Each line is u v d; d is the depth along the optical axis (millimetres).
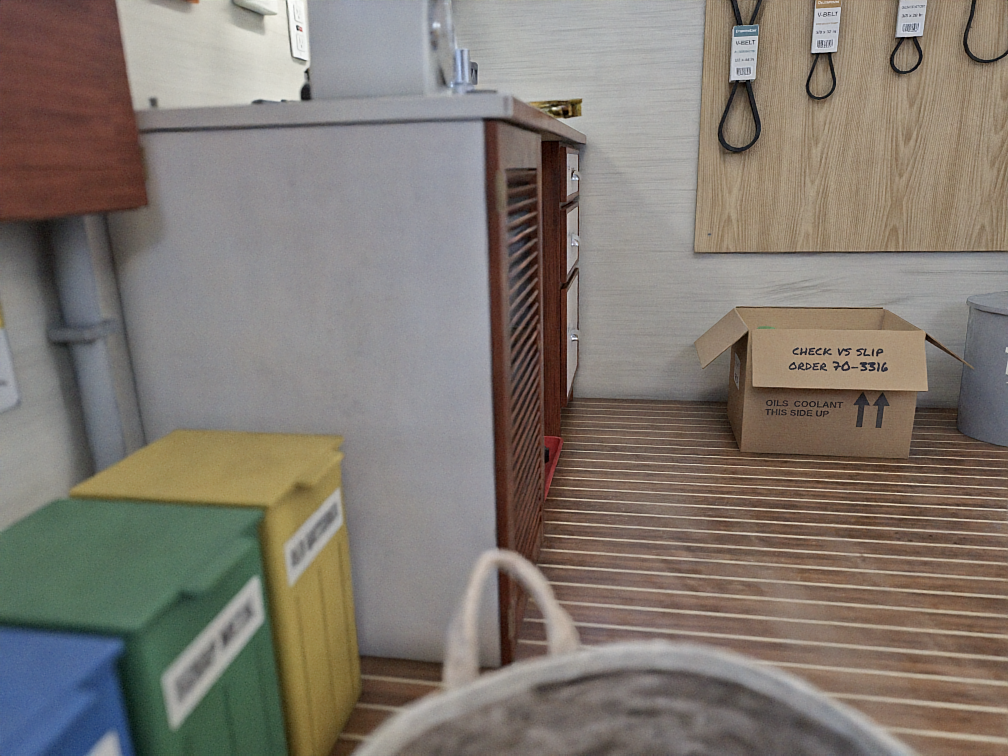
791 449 1794
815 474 1677
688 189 2051
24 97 682
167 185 934
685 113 1997
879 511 1494
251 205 922
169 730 583
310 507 831
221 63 1222
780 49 1901
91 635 546
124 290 987
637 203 2086
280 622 776
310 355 967
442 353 934
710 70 1943
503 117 854
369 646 1085
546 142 1675
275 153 897
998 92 1844
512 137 950
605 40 1980
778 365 1697
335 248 919
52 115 715
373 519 1021
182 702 598
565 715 590
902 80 1873
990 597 1195
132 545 653
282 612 775
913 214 1957
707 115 1975
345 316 942
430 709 533
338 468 908
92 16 764
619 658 593
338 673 924
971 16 1795
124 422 1010
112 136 797
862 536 1398
